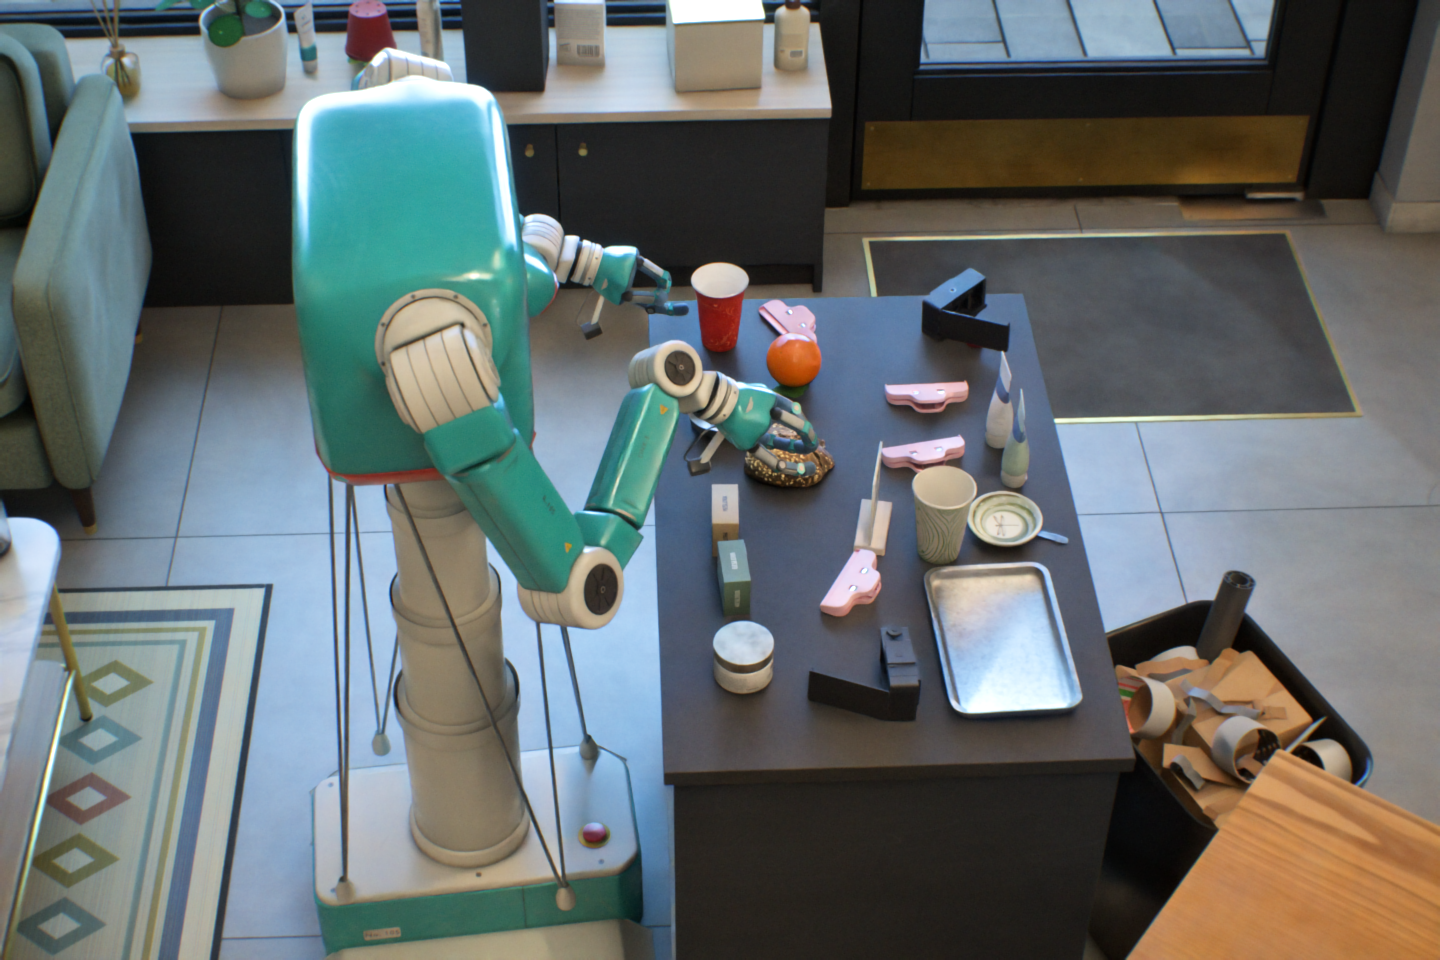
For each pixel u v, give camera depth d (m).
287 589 3.910
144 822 3.510
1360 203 4.818
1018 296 3.234
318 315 2.322
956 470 2.786
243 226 4.389
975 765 2.571
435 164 2.460
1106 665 2.685
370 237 2.356
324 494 4.096
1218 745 2.979
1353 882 2.313
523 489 2.361
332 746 3.639
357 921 3.141
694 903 2.743
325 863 3.156
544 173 4.336
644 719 3.688
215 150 4.267
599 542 2.485
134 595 3.890
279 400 4.297
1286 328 4.479
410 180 2.436
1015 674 2.668
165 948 3.330
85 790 3.558
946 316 3.110
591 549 2.457
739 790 2.601
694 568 2.807
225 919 3.377
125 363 4.021
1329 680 3.762
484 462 2.320
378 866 3.153
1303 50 4.583
